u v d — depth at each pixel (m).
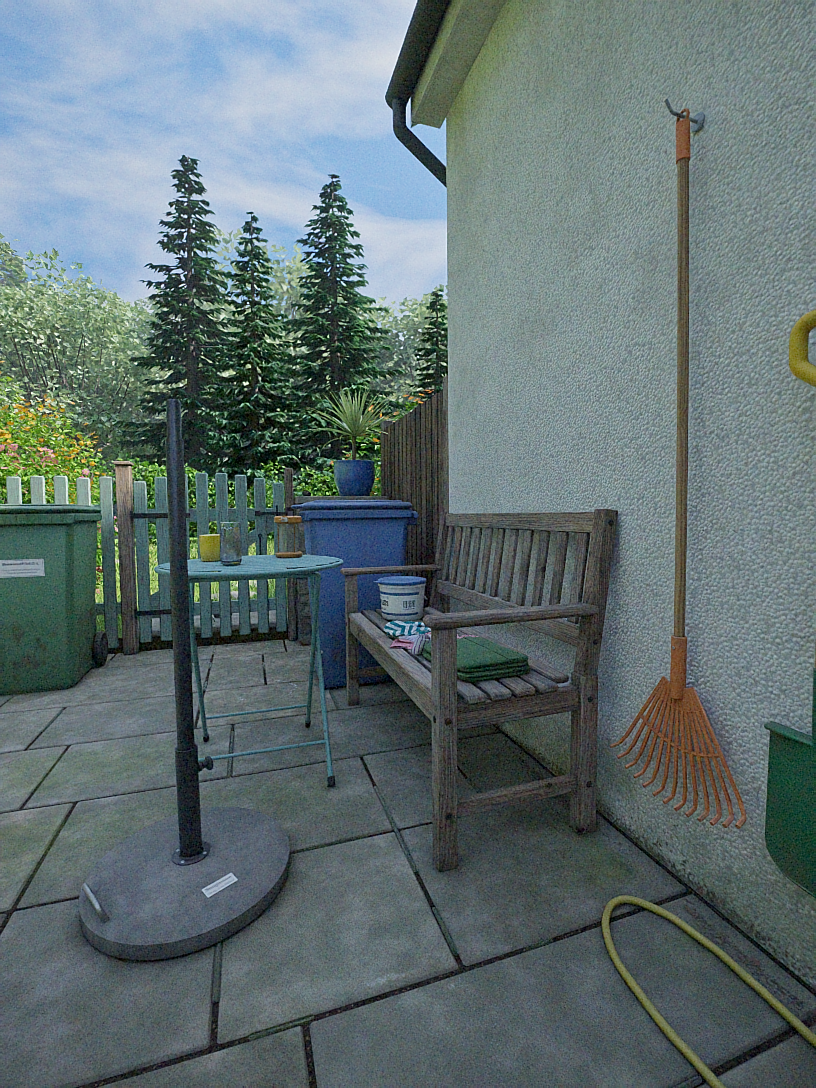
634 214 1.232
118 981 0.900
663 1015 0.829
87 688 2.488
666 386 1.157
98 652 2.799
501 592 1.951
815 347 0.846
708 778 1.074
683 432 1.055
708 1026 0.807
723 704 1.036
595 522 1.322
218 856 1.157
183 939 0.949
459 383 2.277
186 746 1.132
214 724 2.052
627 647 1.302
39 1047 0.779
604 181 1.329
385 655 1.653
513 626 1.868
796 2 0.844
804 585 0.876
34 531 2.360
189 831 1.137
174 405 1.094
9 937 0.993
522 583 1.658
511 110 1.770
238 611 3.317
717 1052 0.766
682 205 1.031
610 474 1.347
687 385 1.050
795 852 0.848
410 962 0.942
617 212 1.287
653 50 1.151
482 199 2.007
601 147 1.335
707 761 1.024
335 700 2.321
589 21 1.358
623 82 1.247
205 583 3.224
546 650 1.663
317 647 1.779
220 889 1.058
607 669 1.378
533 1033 0.805
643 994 0.852
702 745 1.035
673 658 1.086
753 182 0.937
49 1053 0.771
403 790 1.548
